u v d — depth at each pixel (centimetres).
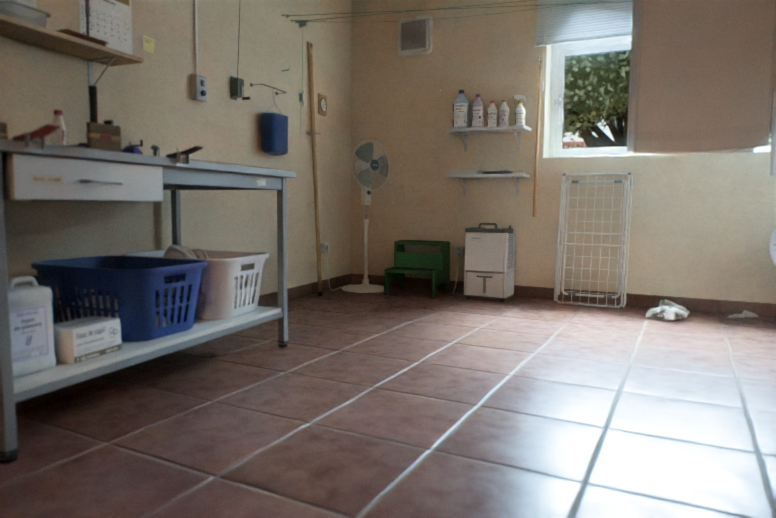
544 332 323.1
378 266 508.7
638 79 268.0
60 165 162.3
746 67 249.1
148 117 290.3
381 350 279.5
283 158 409.7
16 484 141.4
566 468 153.9
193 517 127.9
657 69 264.0
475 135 458.1
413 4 473.7
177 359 259.5
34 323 166.2
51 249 243.0
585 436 175.7
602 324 346.4
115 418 186.7
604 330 329.4
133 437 171.6
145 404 200.3
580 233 416.1
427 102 474.9
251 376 234.8
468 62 456.0
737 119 252.2
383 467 153.9
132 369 242.7
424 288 488.6
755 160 371.6
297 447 166.1
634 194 407.3
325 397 210.0
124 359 190.4
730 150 254.1
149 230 294.4
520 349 283.7
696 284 393.5
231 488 141.4
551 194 434.2
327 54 463.6
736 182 377.6
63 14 242.8
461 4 454.8
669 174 395.9
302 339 301.1
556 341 301.5
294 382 227.5
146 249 293.1
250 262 260.2
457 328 331.9
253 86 372.3
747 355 274.4
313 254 456.8
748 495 139.2
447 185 472.5
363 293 462.5
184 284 221.1
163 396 208.9
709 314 381.9
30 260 234.2
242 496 137.5
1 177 147.9
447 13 460.7
